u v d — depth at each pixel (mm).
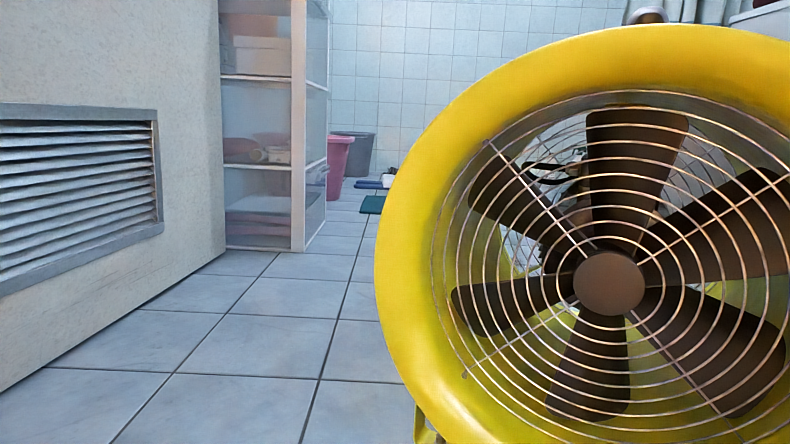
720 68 300
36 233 642
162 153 900
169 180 929
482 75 3035
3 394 604
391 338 427
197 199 1046
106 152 767
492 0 2940
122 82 775
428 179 393
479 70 3029
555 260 477
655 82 328
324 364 707
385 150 3150
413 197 399
